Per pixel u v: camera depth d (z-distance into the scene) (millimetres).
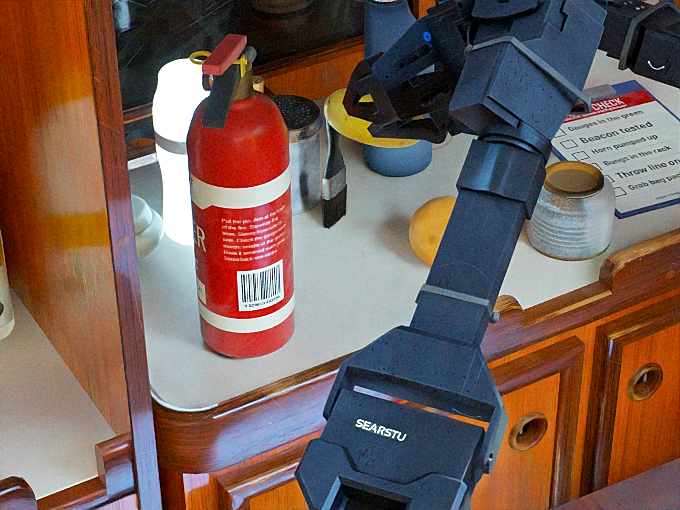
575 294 1556
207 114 1306
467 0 1134
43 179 1387
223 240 1403
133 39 1849
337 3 1950
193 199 1404
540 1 1066
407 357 991
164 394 1448
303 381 1413
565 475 1671
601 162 1728
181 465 1404
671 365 1680
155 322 1529
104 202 1257
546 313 1533
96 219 1289
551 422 1626
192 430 1379
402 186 1704
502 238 1017
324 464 960
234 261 1414
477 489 1621
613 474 1726
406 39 1141
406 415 976
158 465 1478
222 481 1440
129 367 1320
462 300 1005
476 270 1012
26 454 1418
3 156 1479
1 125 1452
